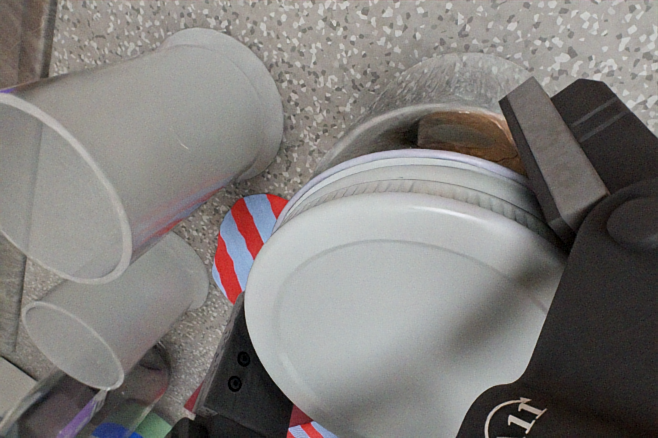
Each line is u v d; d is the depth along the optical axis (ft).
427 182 0.218
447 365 0.257
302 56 0.622
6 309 1.356
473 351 0.244
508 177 0.232
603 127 0.183
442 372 0.262
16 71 0.815
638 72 0.498
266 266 0.260
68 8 0.712
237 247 0.865
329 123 0.664
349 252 0.236
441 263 0.220
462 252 0.208
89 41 0.733
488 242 0.201
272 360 0.309
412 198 0.206
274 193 0.772
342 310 0.262
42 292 1.248
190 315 1.060
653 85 0.500
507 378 0.246
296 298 0.270
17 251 1.148
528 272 0.202
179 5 0.644
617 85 0.512
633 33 0.481
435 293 0.231
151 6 0.660
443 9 0.531
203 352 1.129
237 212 0.816
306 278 0.258
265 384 0.331
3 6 0.745
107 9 0.689
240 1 0.610
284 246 0.246
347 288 0.251
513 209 0.208
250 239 0.842
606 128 0.180
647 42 0.481
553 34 0.507
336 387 0.306
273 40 0.624
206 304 1.014
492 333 0.233
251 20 0.620
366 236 0.223
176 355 1.183
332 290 0.256
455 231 0.204
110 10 0.688
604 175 0.165
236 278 0.896
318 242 0.236
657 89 0.501
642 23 0.474
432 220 0.205
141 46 0.704
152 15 0.668
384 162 0.253
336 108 0.647
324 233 0.231
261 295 0.275
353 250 0.235
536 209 0.223
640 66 0.494
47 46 0.761
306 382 0.315
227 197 0.814
